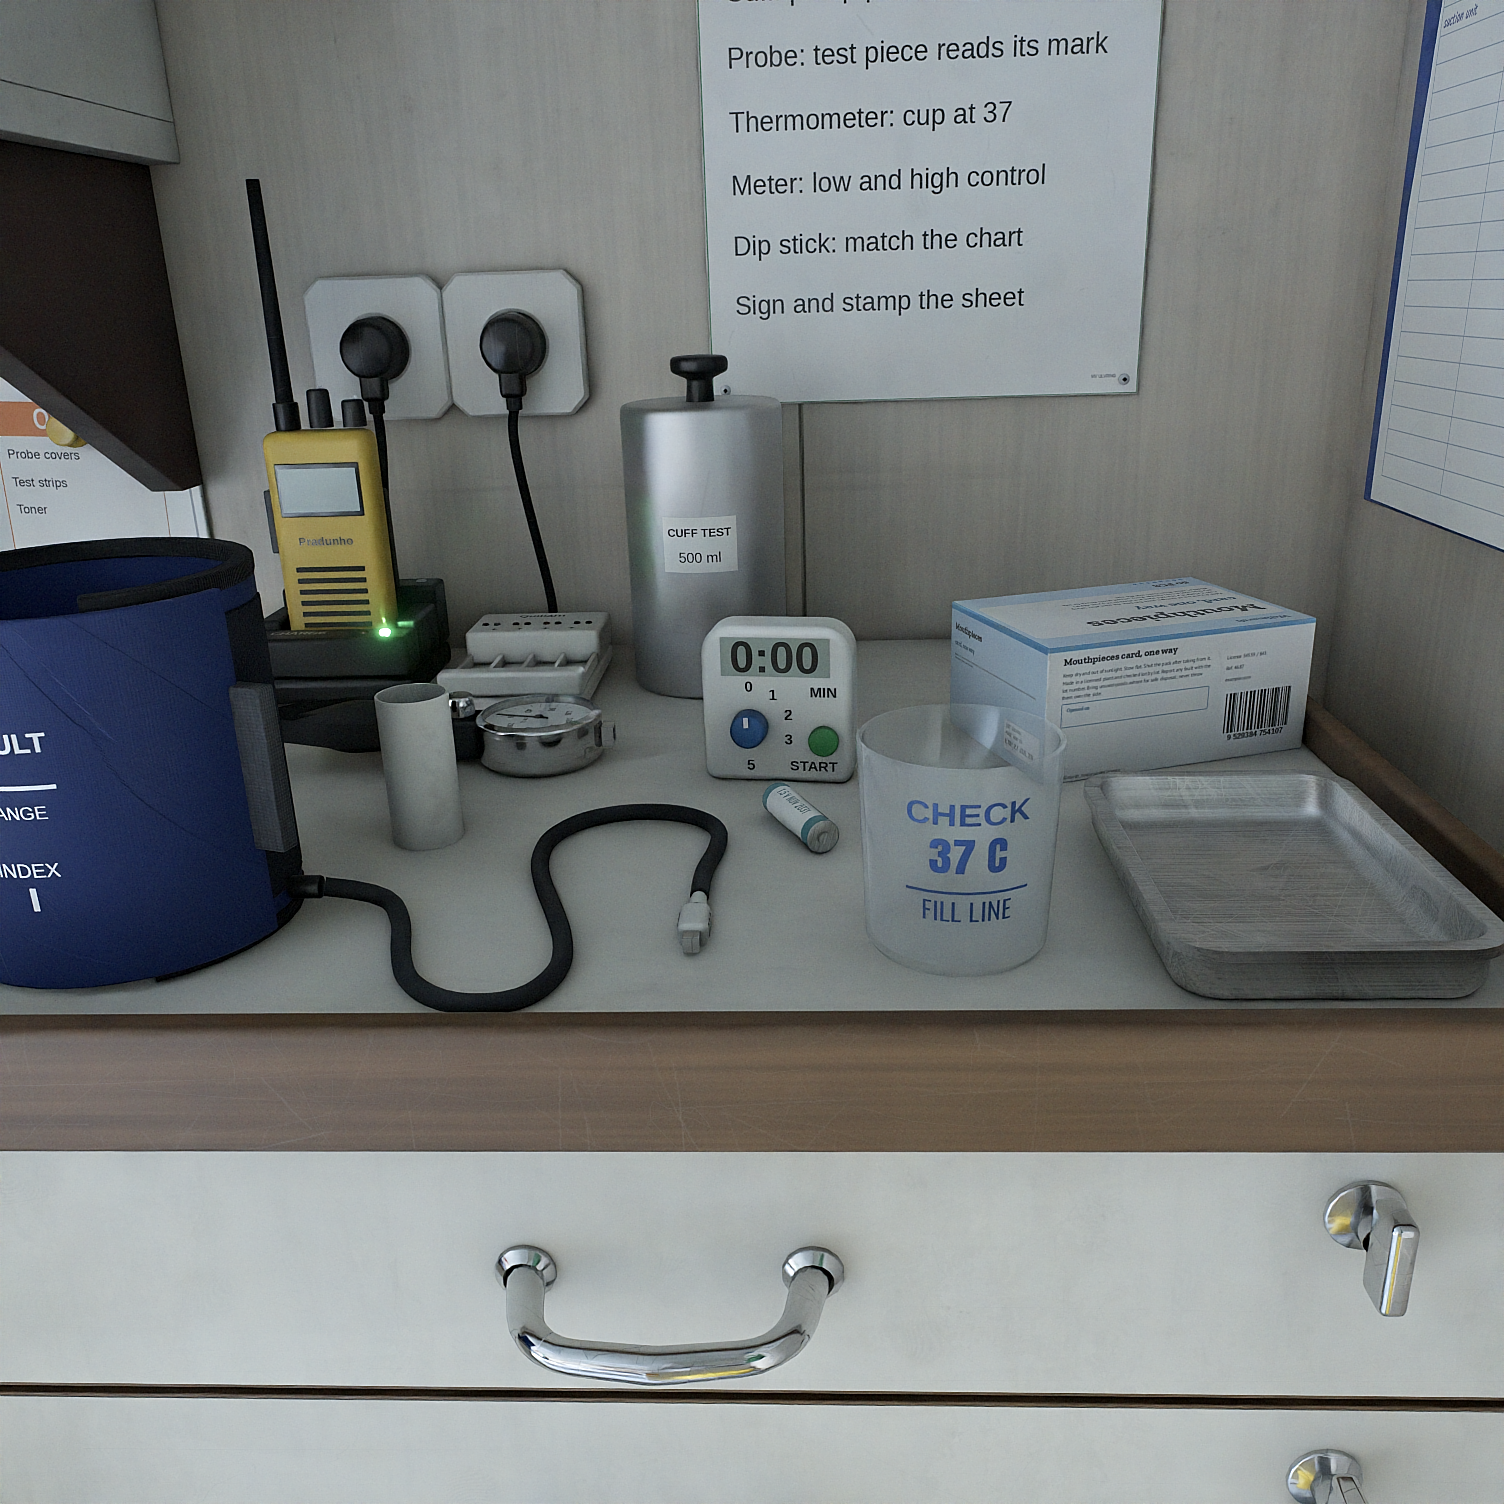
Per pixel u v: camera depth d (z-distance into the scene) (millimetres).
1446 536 692
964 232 771
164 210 790
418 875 529
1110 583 842
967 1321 439
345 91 764
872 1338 443
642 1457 465
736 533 712
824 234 774
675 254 786
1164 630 600
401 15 749
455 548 852
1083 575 841
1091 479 820
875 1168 420
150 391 776
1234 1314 433
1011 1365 444
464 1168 426
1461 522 595
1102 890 497
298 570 752
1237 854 518
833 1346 445
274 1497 480
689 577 718
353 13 750
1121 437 811
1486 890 465
